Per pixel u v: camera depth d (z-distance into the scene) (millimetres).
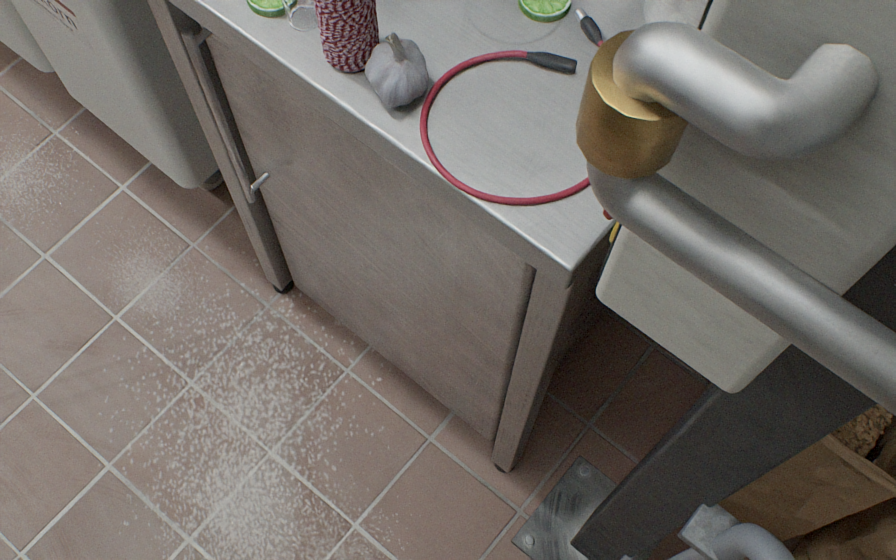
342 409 1588
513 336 1051
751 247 320
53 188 1754
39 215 1732
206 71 965
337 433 1572
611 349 1630
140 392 1600
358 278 1304
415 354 1411
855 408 581
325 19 723
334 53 761
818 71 258
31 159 1779
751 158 325
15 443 1565
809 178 312
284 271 1595
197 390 1603
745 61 260
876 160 286
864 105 263
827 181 307
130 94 1379
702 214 325
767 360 428
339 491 1535
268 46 792
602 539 1309
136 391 1600
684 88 261
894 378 304
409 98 746
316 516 1519
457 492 1534
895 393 305
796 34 269
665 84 264
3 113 1818
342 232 1189
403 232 1032
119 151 1785
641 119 276
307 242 1343
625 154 295
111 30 1229
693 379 1610
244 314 1656
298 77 786
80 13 1235
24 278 1682
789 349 581
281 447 1563
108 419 1581
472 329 1128
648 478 964
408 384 1605
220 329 1645
